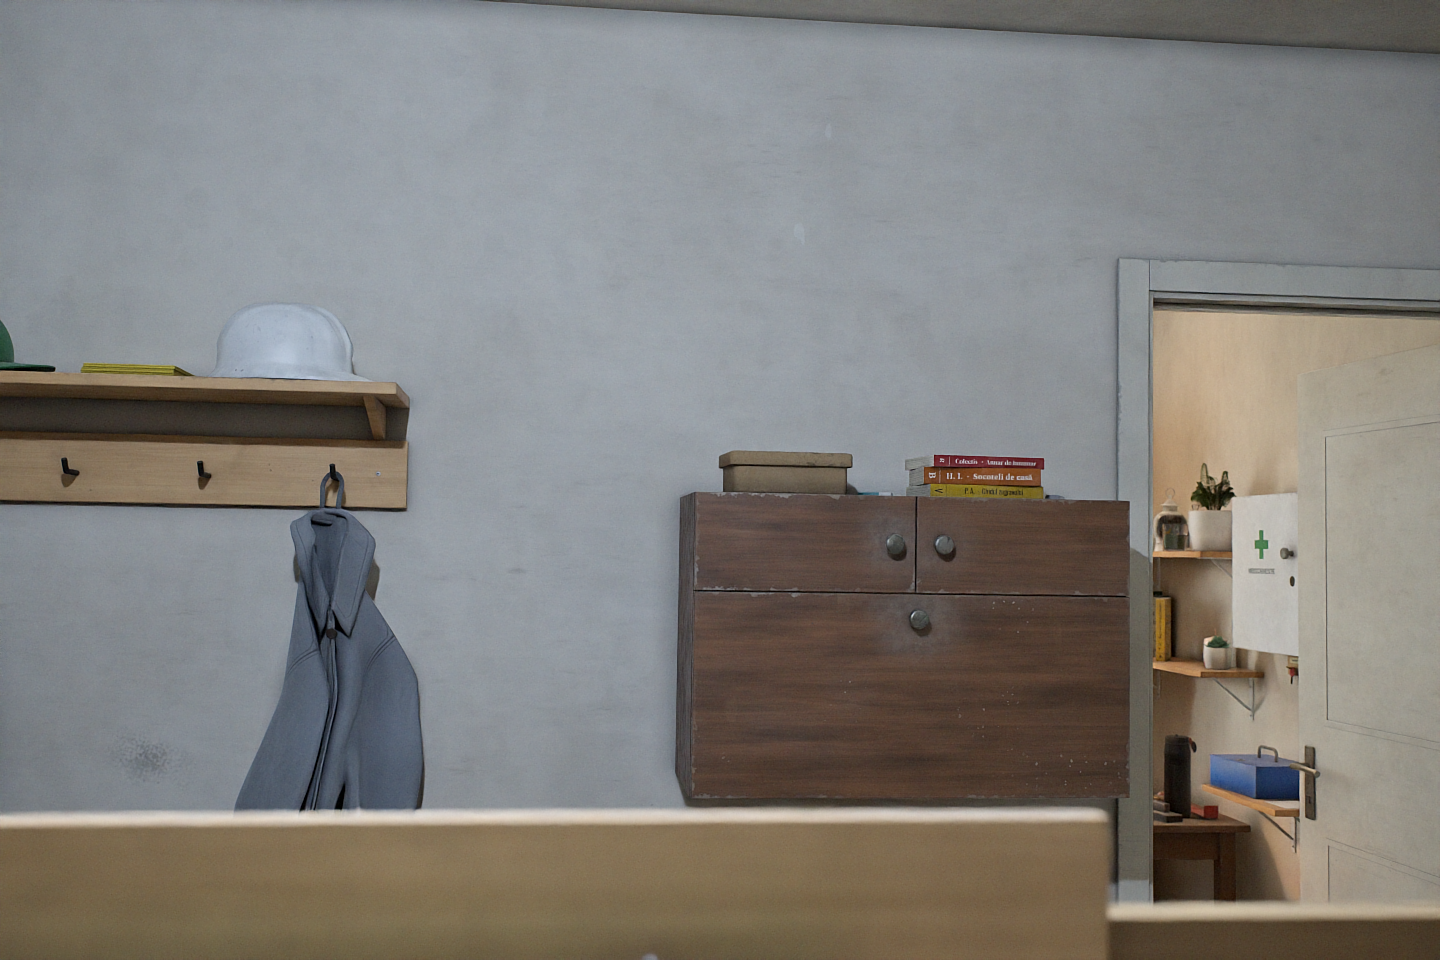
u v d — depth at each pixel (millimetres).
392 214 2715
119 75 2673
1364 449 3669
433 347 2712
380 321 2703
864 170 2821
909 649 2489
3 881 689
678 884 723
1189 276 2872
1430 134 2955
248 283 2680
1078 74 2878
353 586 2551
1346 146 2934
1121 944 792
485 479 2710
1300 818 3917
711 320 2773
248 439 2647
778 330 2786
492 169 2740
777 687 2461
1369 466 3646
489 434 2715
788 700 2462
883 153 2826
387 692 2612
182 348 2661
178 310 2664
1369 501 3643
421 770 2604
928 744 2485
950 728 2490
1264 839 4522
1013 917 741
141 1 2684
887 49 2838
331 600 2555
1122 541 2541
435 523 2696
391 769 2599
